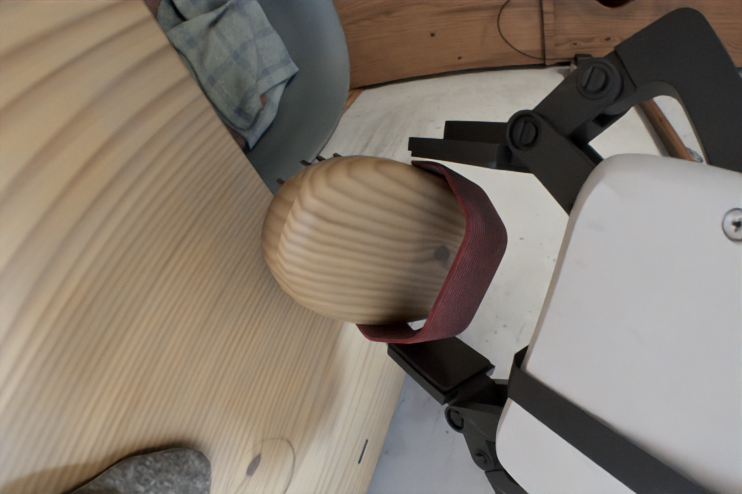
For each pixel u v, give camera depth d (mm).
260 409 138
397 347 129
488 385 111
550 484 62
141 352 85
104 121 68
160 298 92
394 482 280
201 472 89
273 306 146
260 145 813
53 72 52
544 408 63
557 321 61
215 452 111
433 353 126
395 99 899
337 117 804
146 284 87
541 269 385
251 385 133
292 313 160
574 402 57
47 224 57
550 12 614
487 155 76
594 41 638
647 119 498
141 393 84
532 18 654
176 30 464
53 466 54
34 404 52
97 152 68
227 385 120
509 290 383
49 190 57
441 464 279
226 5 537
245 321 130
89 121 64
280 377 152
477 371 116
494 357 336
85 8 54
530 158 68
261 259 137
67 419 60
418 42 828
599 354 52
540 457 65
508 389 76
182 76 89
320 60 830
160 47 79
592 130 65
